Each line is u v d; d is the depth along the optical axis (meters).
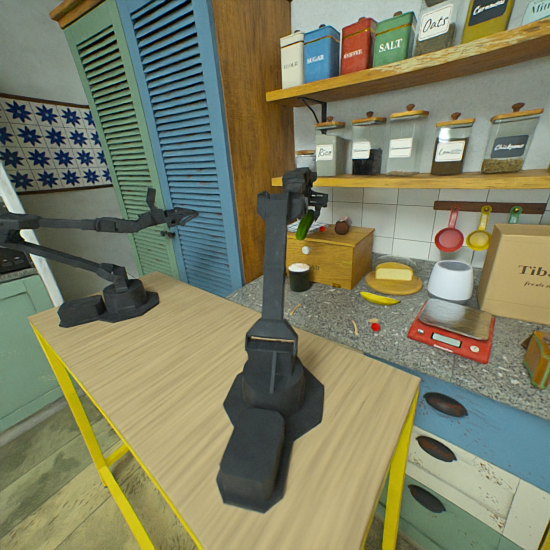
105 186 2.155
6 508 1.295
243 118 1.038
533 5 0.730
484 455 0.740
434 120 0.995
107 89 1.306
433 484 0.871
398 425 0.511
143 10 1.003
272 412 0.490
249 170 1.115
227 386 0.621
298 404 0.533
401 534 1.088
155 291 1.098
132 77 1.157
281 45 1.053
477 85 0.905
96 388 0.640
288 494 0.420
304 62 1.002
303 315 0.946
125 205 1.586
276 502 0.409
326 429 0.511
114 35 1.147
